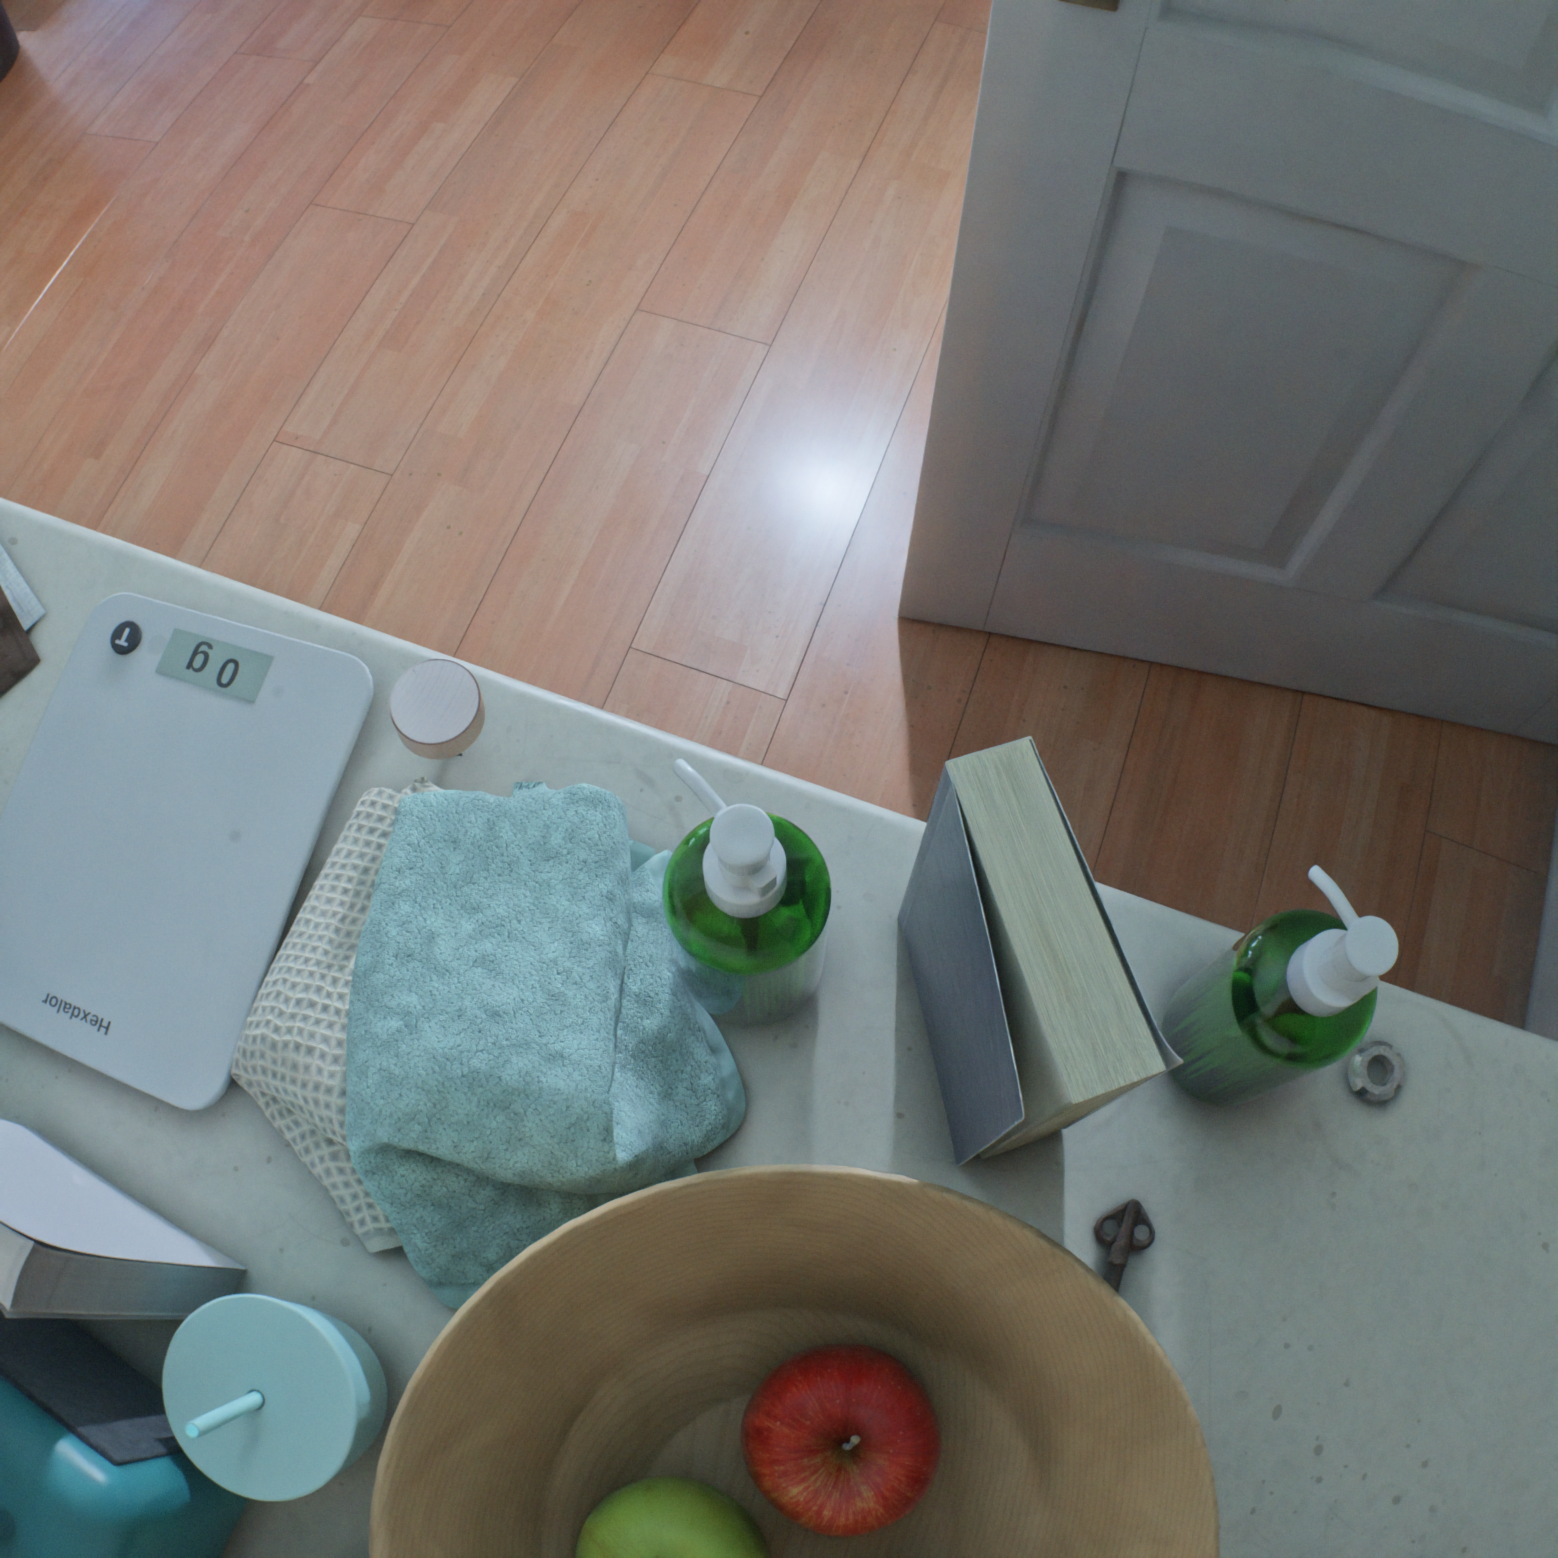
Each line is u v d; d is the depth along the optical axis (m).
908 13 2.084
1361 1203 0.536
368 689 0.601
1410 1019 0.566
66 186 1.965
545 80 2.014
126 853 0.571
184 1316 0.475
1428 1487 0.487
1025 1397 0.474
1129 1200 0.536
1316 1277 0.525
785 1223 0.467
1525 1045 0.560
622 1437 0.487
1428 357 1.025
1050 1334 0.456
